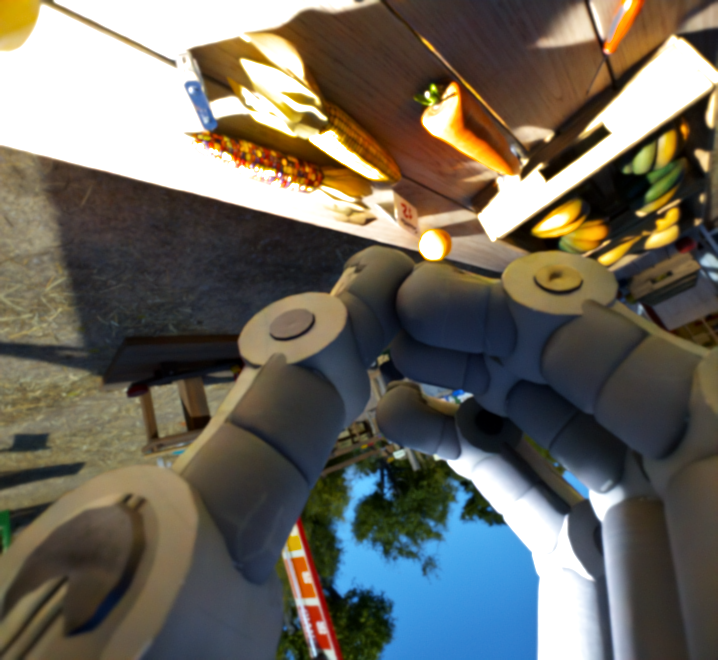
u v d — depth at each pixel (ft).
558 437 0.205
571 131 1.935
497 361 0.224
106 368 7.586
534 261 0.187
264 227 5.386
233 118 1.268
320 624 7.283
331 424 0.168
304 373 0.167
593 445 0.190
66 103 1.038
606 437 0.188
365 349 0.202
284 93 1.064
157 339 7.101
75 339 6.210
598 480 0.191
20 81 0.951
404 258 0.237
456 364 0.239
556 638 0.191
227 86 1.192
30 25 0.732
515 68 1.513
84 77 0.998
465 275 0.190
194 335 7.671
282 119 1.151
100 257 4.729
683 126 1.835
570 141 1.939
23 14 0.705
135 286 5.523
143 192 4.086
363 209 1.719
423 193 2.084
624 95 1.776
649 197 2.427
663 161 1.930
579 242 2.719
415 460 17.847
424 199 2.141
